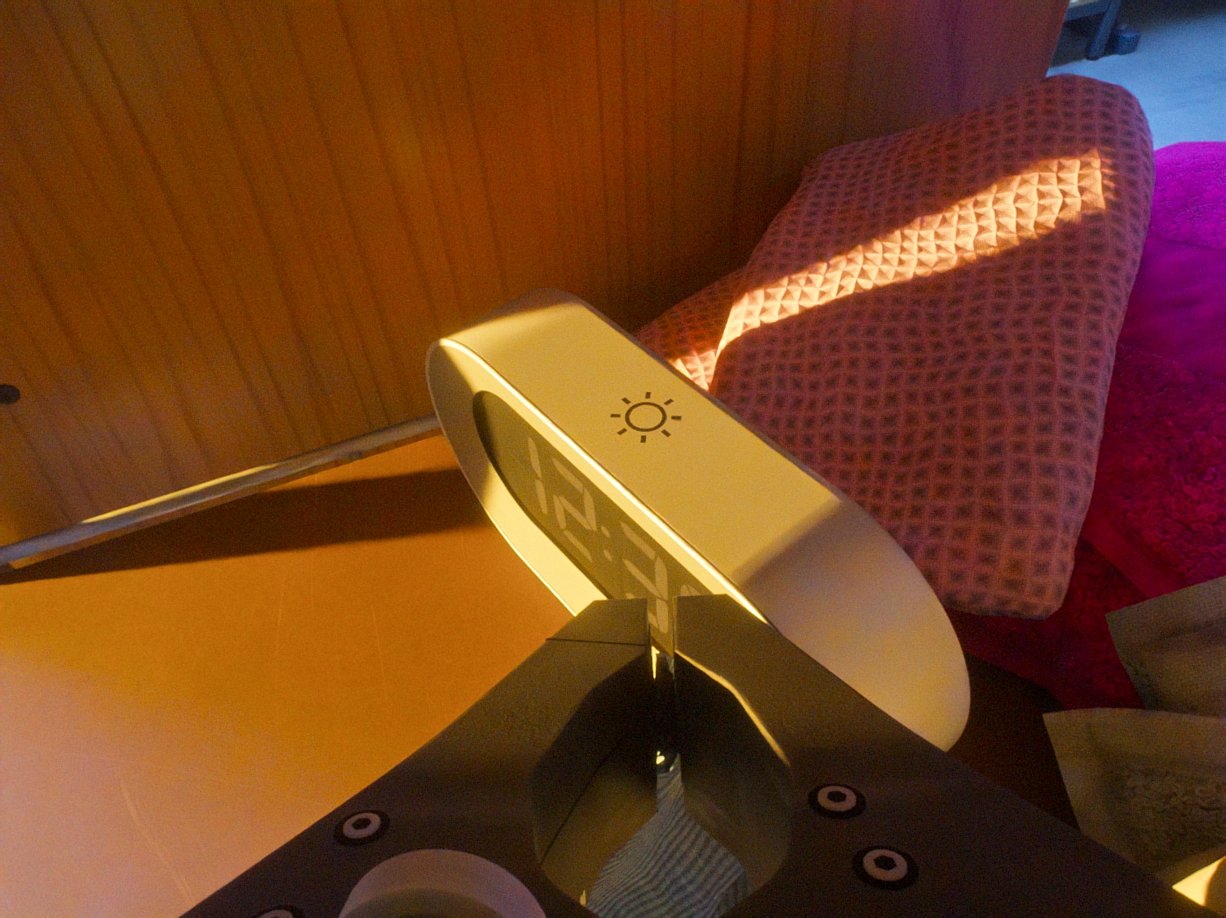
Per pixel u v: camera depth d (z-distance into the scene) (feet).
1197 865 0.519
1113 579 0.667
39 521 1.053
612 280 1.119
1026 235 0.800
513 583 0.845
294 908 0.247
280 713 0.770
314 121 0.849
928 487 0.713
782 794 0.312
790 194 1.128
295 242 0.927
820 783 0.287
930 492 0.710
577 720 0.350
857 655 0.504
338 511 0.920
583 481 0.670
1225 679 0.552
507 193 0.979
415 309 1.040
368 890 0.199
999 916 0.225
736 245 1.154
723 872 0.560
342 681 0.787
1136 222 0.786
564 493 0.719
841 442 0.782
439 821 0.283
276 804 0.716
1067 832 0.254
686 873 0.560
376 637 0.815
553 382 0.637
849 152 1.011
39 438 0.977
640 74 0.939
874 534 0.534
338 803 0.713
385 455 0.970
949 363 0.752
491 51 0.864
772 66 0.990
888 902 0.233
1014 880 0.237
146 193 0.838
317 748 0.746
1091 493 0.671
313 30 0.793
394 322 1.042
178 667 0.808
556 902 0.243
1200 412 0.679
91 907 0.673
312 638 0.819
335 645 0.813
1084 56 7.843
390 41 0.824
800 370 0.833
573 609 0.807
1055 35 1.107
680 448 0.585
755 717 0.333
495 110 0.907
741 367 0.860
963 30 1.051
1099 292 0.738
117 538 0.916
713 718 0.375
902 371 0.775
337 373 1.063
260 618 0.838
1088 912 0.224
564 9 0.862
